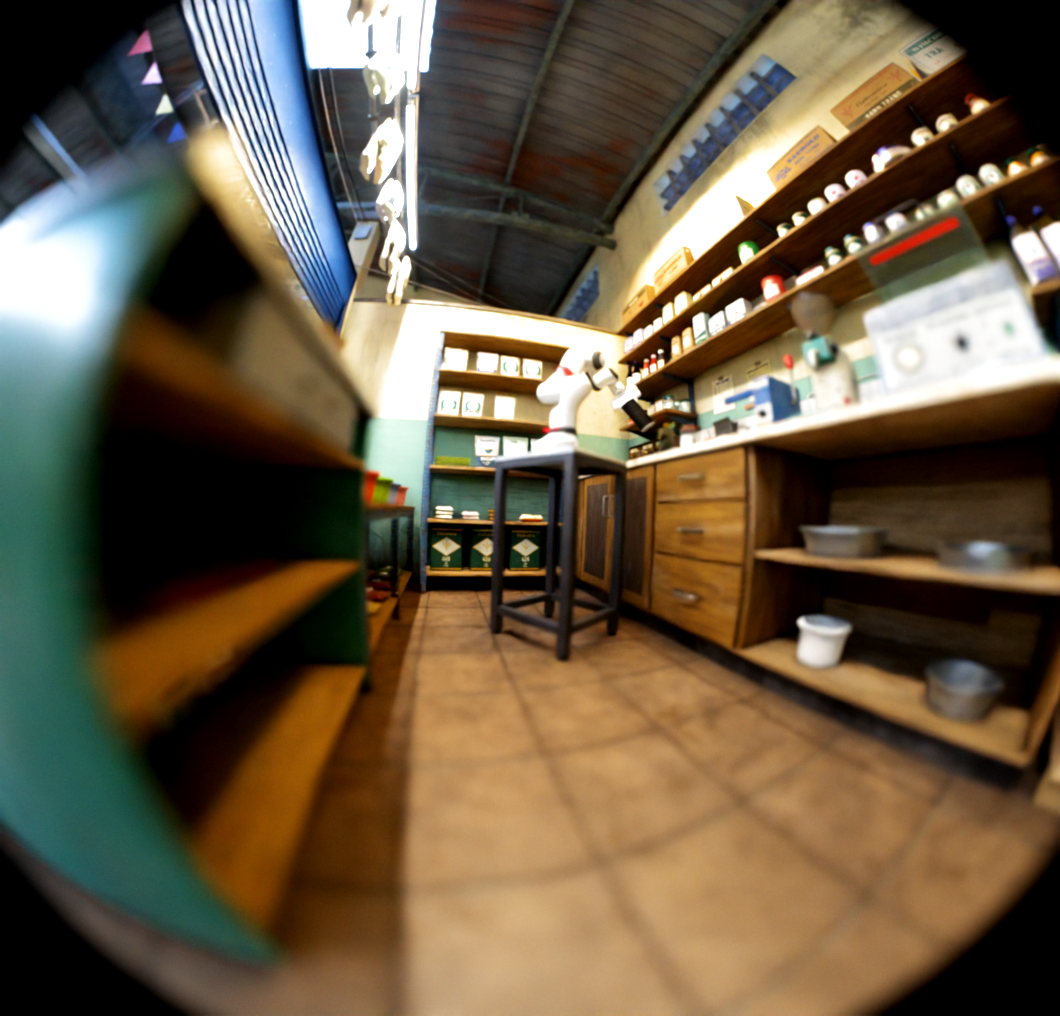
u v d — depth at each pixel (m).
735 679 0.868
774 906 0.147
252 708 0.455
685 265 1.516
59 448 0.066
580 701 0.821
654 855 0.299
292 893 0.164
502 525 1.372
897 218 0.416
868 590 0.834
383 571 1.897
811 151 0.557
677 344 1.721
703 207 1.532
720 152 1.286
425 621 1.450
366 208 2.138
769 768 0.447
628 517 1.616
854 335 0.861
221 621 0.266
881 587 0.784
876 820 0.209
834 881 0.142
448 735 0.637
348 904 0.178
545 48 0.940
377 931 0.148
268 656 0.684
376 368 2.179
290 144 0.664
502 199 2.707
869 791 0.279
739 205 1.035
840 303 0.854
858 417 0.543
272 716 0.453
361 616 0.763
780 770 0.431
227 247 0.168
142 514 0.534
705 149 1.390
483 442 2.187
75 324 0.063
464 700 0.805
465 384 2.288
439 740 0.614
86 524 0.345
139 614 0.212
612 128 1.662
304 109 0.580
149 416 0.227
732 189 1.252
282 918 0.118
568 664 1.071
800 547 0.976
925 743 0.288
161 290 0.182
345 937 0.125
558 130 1.805
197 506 0.644
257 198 0.735
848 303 0.848
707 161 1.402
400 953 0.123
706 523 1.088
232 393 0.228
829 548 0.681
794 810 0.315
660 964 0.109
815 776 0.379
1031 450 0.283
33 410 0.055
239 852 0.155
